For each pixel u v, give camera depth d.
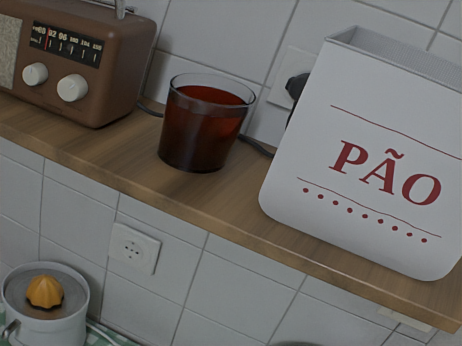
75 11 0.507
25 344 0.824
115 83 0.535
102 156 0.534
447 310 0.481
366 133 0.444
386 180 0.458
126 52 0.518
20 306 0.803
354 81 0.427
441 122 0.419
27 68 0.519
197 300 0.868
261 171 0.596
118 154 0.545
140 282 0.893
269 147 0.649
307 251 0.498
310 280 0.766
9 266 1.024
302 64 0.578
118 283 0.915
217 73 0.640
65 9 0.506
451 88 0.403
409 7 0.522
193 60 0.642
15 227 0.942
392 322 0.758
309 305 0.792
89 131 0.568
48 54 0.520
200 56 0.635
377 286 0.483
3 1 0.505
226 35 0.609
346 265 0.497
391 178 0.455
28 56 0.530
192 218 0.509
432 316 0.478
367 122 0.438
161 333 0.951
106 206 0.825
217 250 0.794
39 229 0.920
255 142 0.637
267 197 0.514
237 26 0.598
